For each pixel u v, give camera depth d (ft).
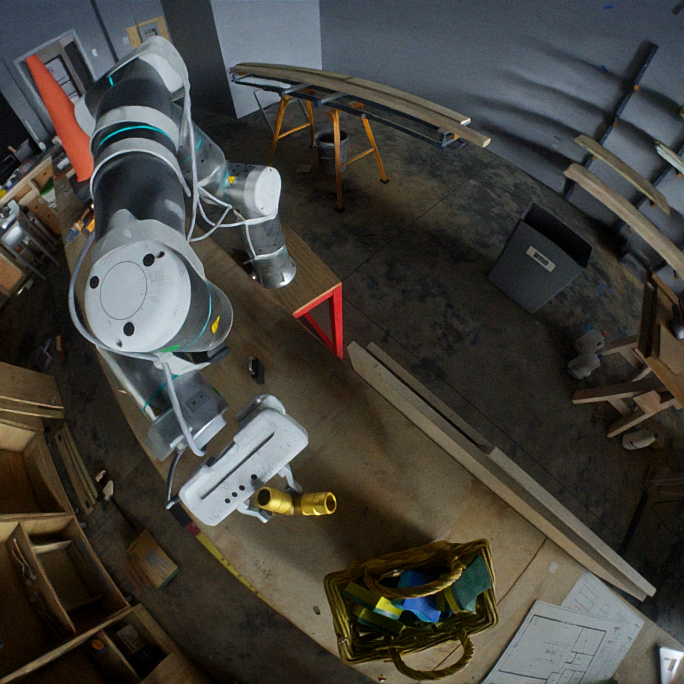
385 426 2.136
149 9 6.303
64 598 2.357
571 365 5.371
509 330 5.938
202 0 5.544
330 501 1.149
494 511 1.814
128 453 4.720
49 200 5.663
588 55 4.131
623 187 6.188
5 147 8.010
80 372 5.441
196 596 3.576
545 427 4.977
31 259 6.851
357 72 10.348
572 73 4.922
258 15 7.050
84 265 2.915
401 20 7.020
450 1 5.398
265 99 10.760
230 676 2.790
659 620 2.385
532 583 1.499
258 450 1.113
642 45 2.803
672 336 2.862
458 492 1.901
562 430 4.922
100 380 5.378
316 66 10.972
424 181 8.159
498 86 7.070
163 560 3.719
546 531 1.518
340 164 6.507
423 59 8.015
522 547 1.657
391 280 6.473
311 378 2.301
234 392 2.245
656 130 4.103
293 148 9.045
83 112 0.792
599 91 4.711
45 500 3.528
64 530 3.454
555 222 4.839
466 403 5.263
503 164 8.977
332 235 7.072
